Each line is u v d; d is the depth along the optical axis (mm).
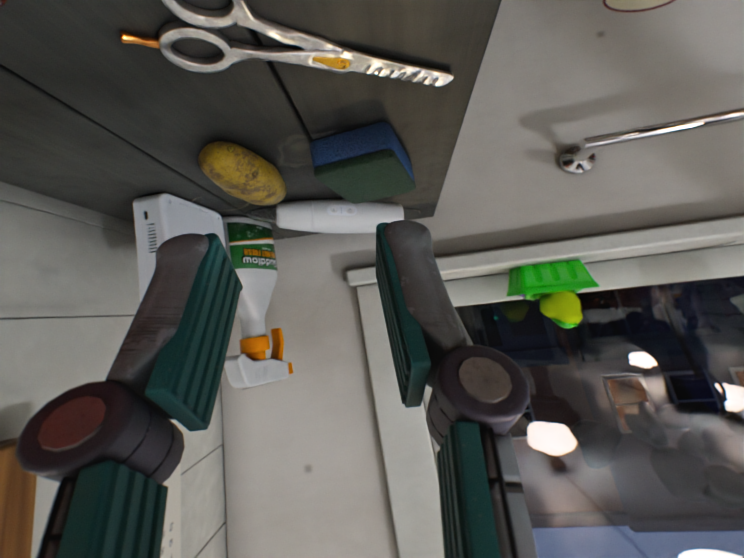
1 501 286
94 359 406
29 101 235
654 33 658
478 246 629
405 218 602
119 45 200
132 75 220
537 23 681
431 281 87
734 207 603
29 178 328
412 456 573
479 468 61
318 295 642
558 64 666
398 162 302
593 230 616
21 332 343
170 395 72
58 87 225
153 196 376
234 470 611
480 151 655
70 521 59
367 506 584
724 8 653
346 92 254
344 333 627
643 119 637
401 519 563
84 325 401
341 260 648
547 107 656
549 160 641
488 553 55
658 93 642
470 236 633
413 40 218
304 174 376
